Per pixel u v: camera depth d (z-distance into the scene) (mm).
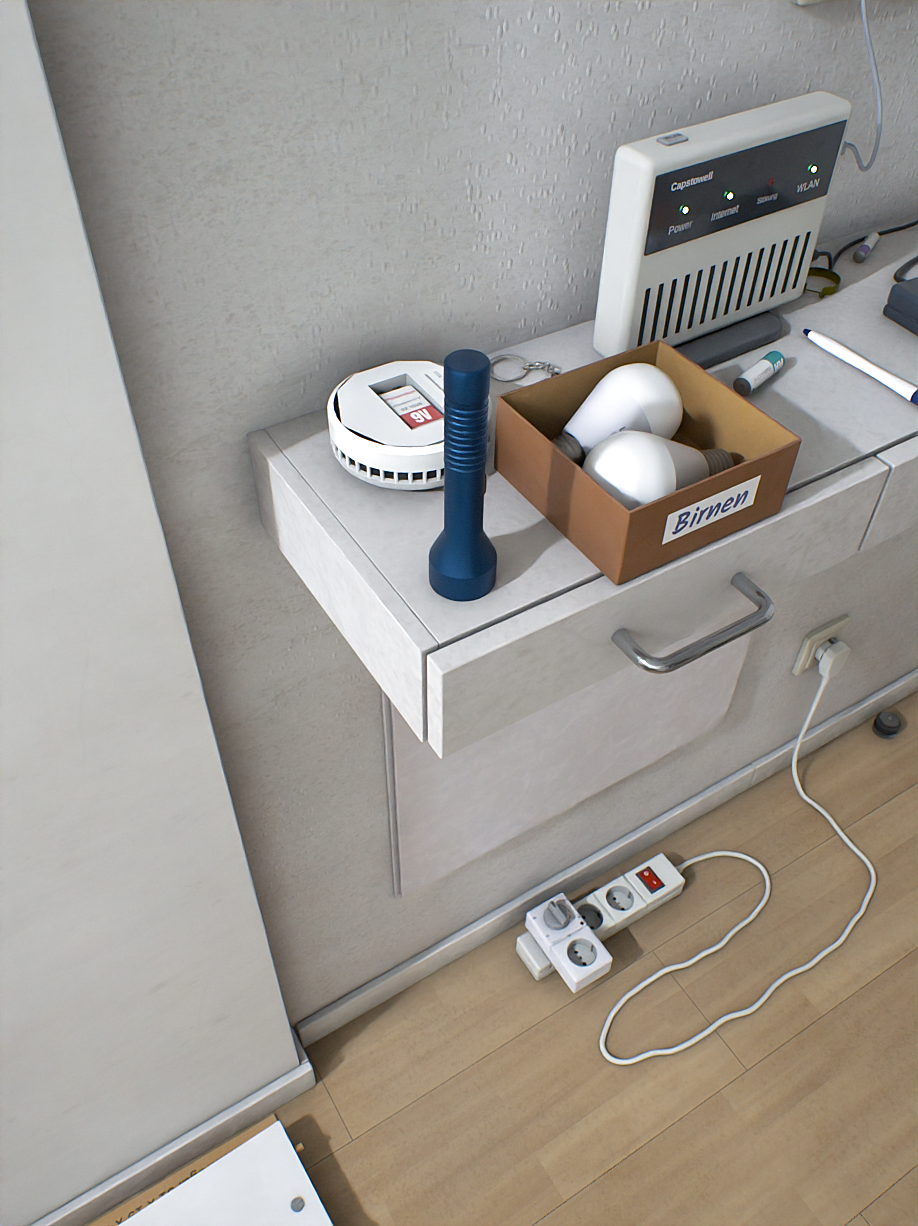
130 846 818
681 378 667
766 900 1486
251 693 858
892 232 906
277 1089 1248
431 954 1370
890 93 818
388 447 615
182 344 622
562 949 1355
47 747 702
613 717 1221
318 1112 1283
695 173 647
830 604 1379
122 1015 972
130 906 869
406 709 611
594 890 1502
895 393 728
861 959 1430
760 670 1392
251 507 732
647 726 1287
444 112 619
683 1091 1304
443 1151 1253
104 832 790
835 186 852
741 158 662
